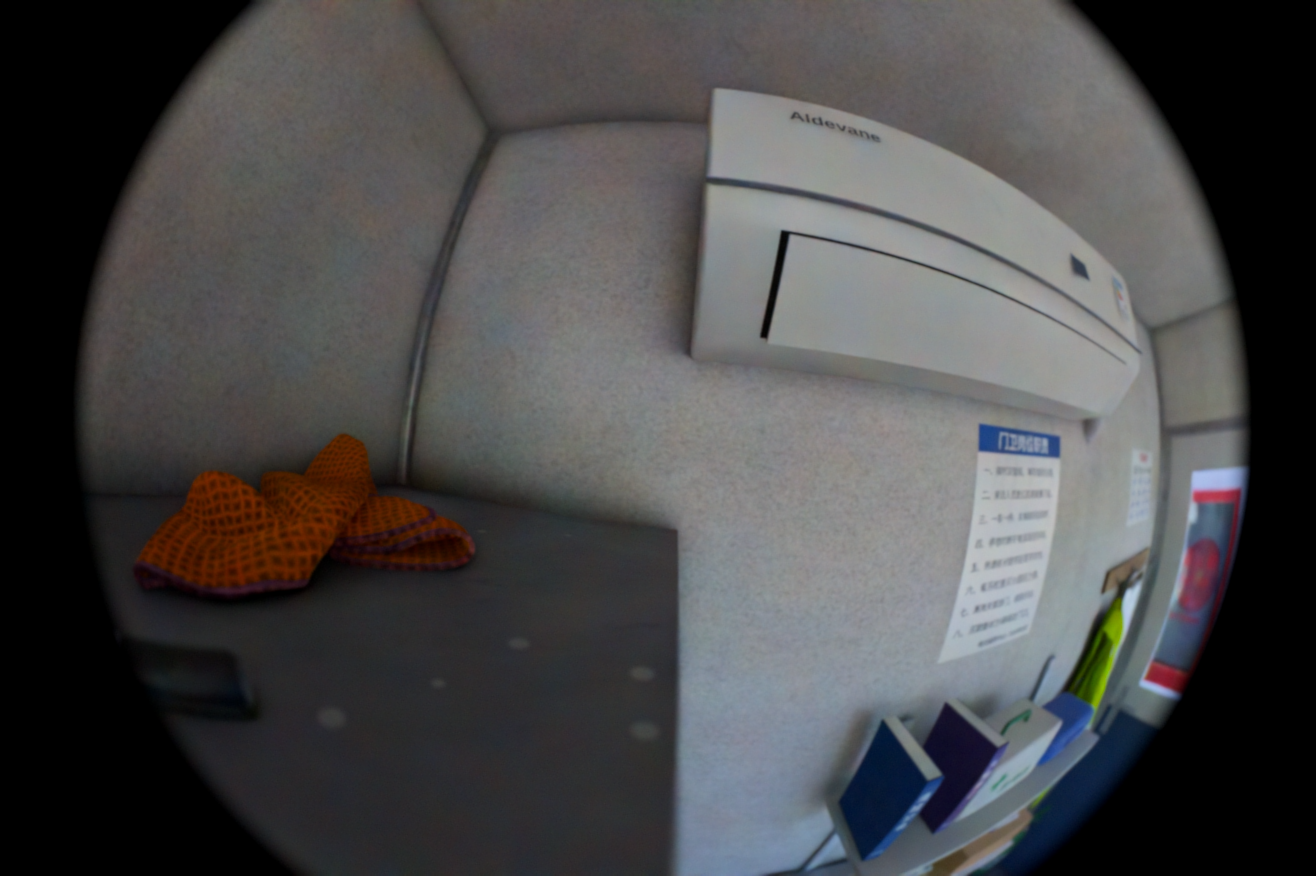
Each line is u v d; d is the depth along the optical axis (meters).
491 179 0.459
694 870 0.321
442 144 0.356
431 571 0.169
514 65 0.320
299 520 0.113
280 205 0.155
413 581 0.149
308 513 0.129
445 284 0.443
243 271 0.139
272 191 0.138
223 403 0.141
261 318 0.174
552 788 0.052
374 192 0.274
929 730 0.341
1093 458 0.365
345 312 0.285
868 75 0.280
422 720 0.061
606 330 0.424
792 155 0.236
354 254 0.277
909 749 0.241
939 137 0.335
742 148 0.239
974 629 0.359
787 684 0.372
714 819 0.344
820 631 0.378
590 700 0.093
